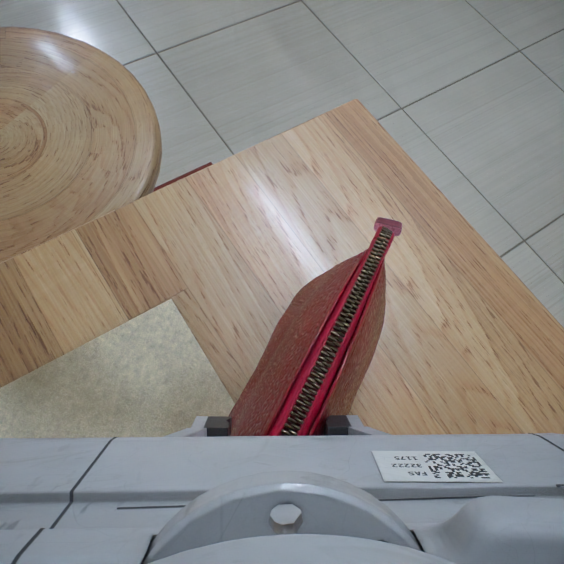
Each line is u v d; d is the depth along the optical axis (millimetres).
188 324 301
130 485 117
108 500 114
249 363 295
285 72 1228
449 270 337
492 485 118
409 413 293
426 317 320
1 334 286
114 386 278
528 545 82
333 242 336
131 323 294
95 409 272
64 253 311
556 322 330
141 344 289
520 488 117
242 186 346
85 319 295
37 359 282
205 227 329
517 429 297
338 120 381
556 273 1073
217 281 314
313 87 1218
